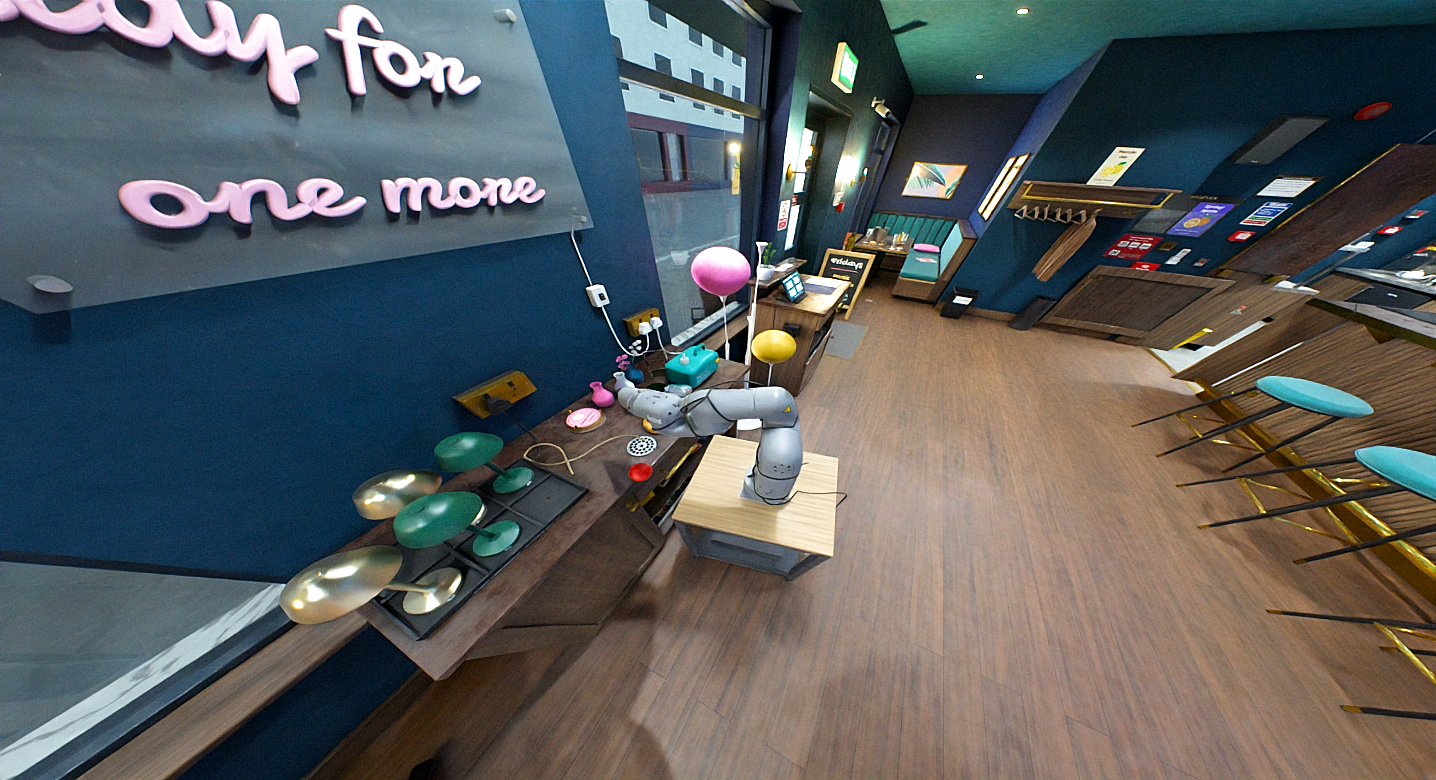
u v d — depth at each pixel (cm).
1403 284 313.0
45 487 35.9
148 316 36.9
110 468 38.8
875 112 275.4
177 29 30.4
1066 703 103.1
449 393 69.2
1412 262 332.4
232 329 42.1
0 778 48.1
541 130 63.3
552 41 58.8
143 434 39.8
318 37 38.7
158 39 29.9
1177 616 125.7
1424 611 131.8
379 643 79.9
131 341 36.6
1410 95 187.5
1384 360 176.4
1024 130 369.3
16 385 32.5
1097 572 138.3
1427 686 111.5
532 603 66.7
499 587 59.2
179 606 56.4
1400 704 107.1
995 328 354.2
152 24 29.5
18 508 35.1
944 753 92.9
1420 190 203.8
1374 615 129.6
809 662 108.4
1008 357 298.9
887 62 244.4
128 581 50.6
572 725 93.8
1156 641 118.4
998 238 317.9
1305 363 206.1
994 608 124.8
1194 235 262.6
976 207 447.1
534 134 62.6
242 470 48.1
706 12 99.1
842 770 89.4
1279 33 189.5
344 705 78.7
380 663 82.5
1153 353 321.3
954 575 134.2
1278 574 141.6
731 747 91.8
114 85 30.7
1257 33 192.1
